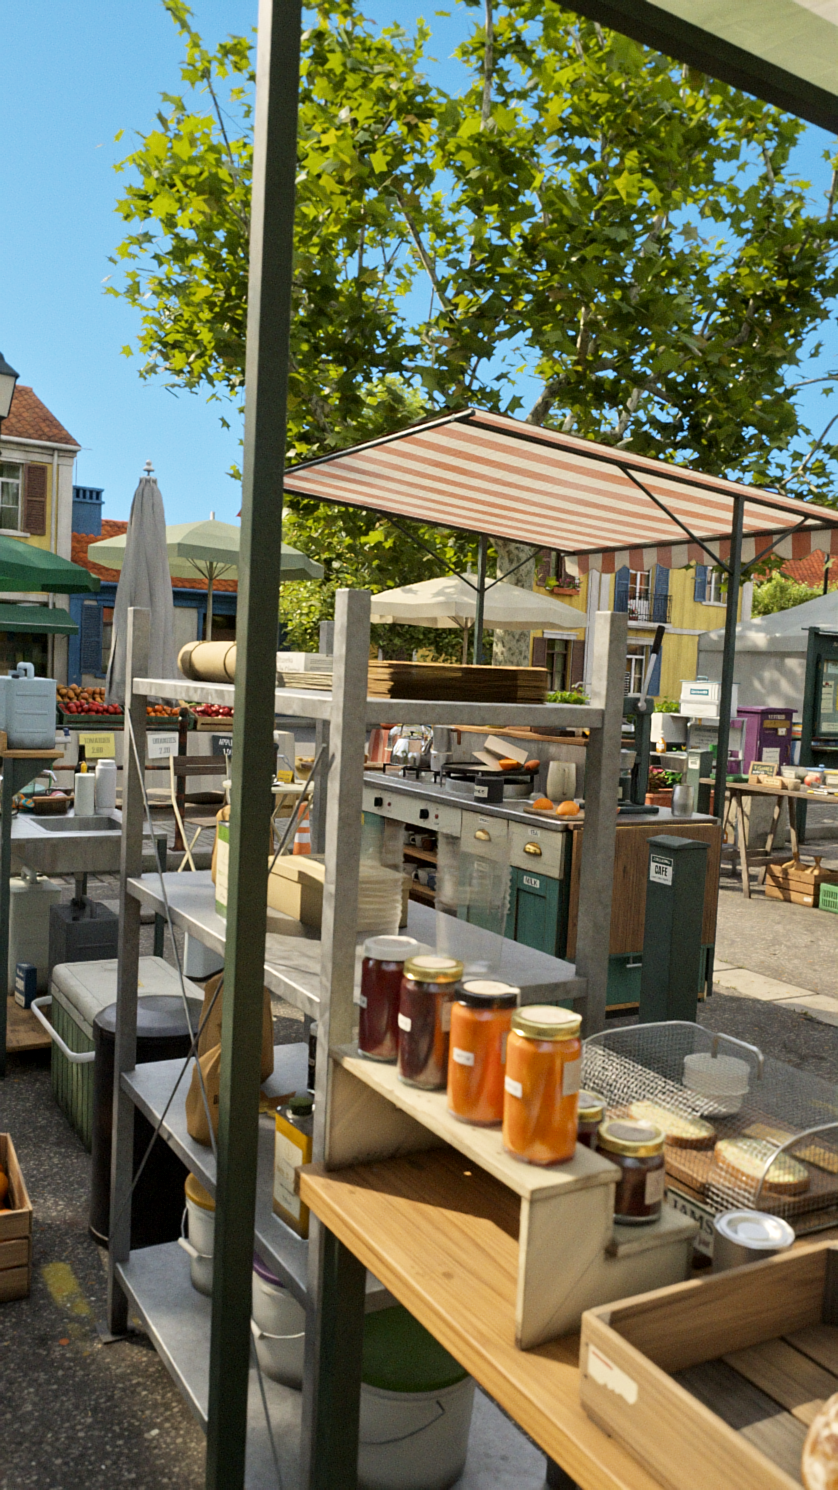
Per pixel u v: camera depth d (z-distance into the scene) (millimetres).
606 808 1666
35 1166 3108
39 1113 3468
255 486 1334
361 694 1449
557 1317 1029
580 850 3779
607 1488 861
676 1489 830
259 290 1320
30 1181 3018
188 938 4985
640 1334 950
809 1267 1046
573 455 3829
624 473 3829
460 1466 1747
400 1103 1201
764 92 1707
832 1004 5098
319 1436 1366
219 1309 1409
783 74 1694
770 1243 1074
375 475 4504
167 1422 2089
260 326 1322
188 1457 2000
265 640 1356
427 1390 1671
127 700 2272
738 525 4089
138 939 2304
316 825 2494
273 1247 1641
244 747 1354
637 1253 1072
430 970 1213
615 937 3887
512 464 4034
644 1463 865
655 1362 961
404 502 4995
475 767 4683
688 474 3923
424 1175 1356
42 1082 3720
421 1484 1697
